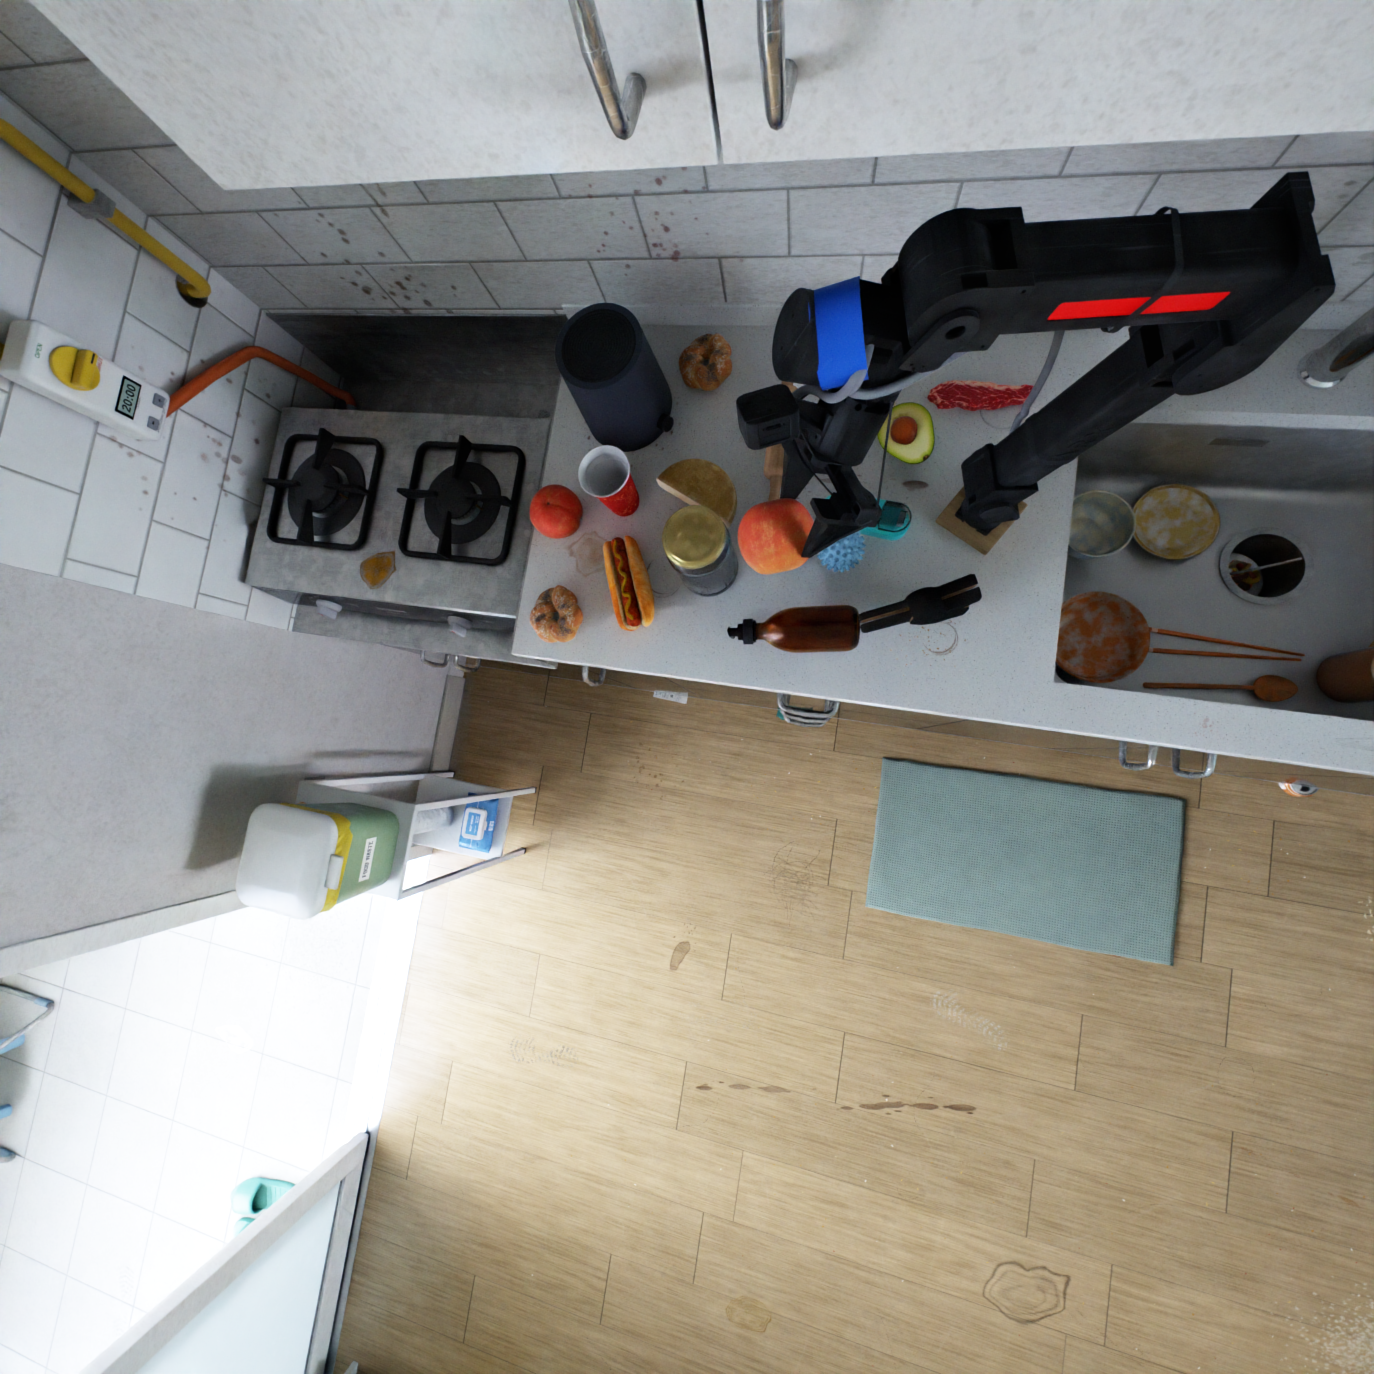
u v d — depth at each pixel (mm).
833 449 517
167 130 401
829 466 546
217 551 1100
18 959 895
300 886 1064
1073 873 1535
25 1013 2166
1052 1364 1437
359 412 1126
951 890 1588
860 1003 1607
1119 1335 1417
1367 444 815
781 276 844
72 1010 2125
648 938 1740
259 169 421
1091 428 571
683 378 944
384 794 1657
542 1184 1727
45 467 845
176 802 1100
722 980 1686
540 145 370
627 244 831
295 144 396
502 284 949
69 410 862
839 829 1665
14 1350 2025
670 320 962
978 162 645
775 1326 1566
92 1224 2016
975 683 824
